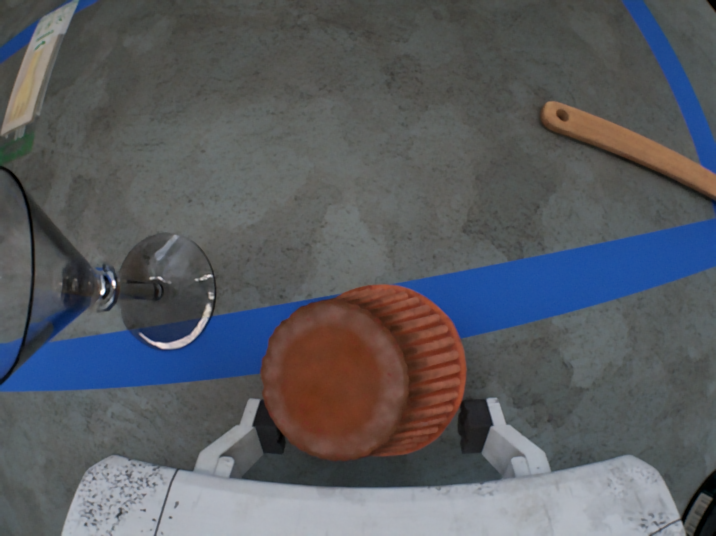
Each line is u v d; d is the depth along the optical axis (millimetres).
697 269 188
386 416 116
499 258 196
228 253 203
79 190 212
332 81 208
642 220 193
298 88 209
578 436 186
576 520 83
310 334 132
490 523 89
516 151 200
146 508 92
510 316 193
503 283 195
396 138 204
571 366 190
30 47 225
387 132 204
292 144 206
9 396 204
